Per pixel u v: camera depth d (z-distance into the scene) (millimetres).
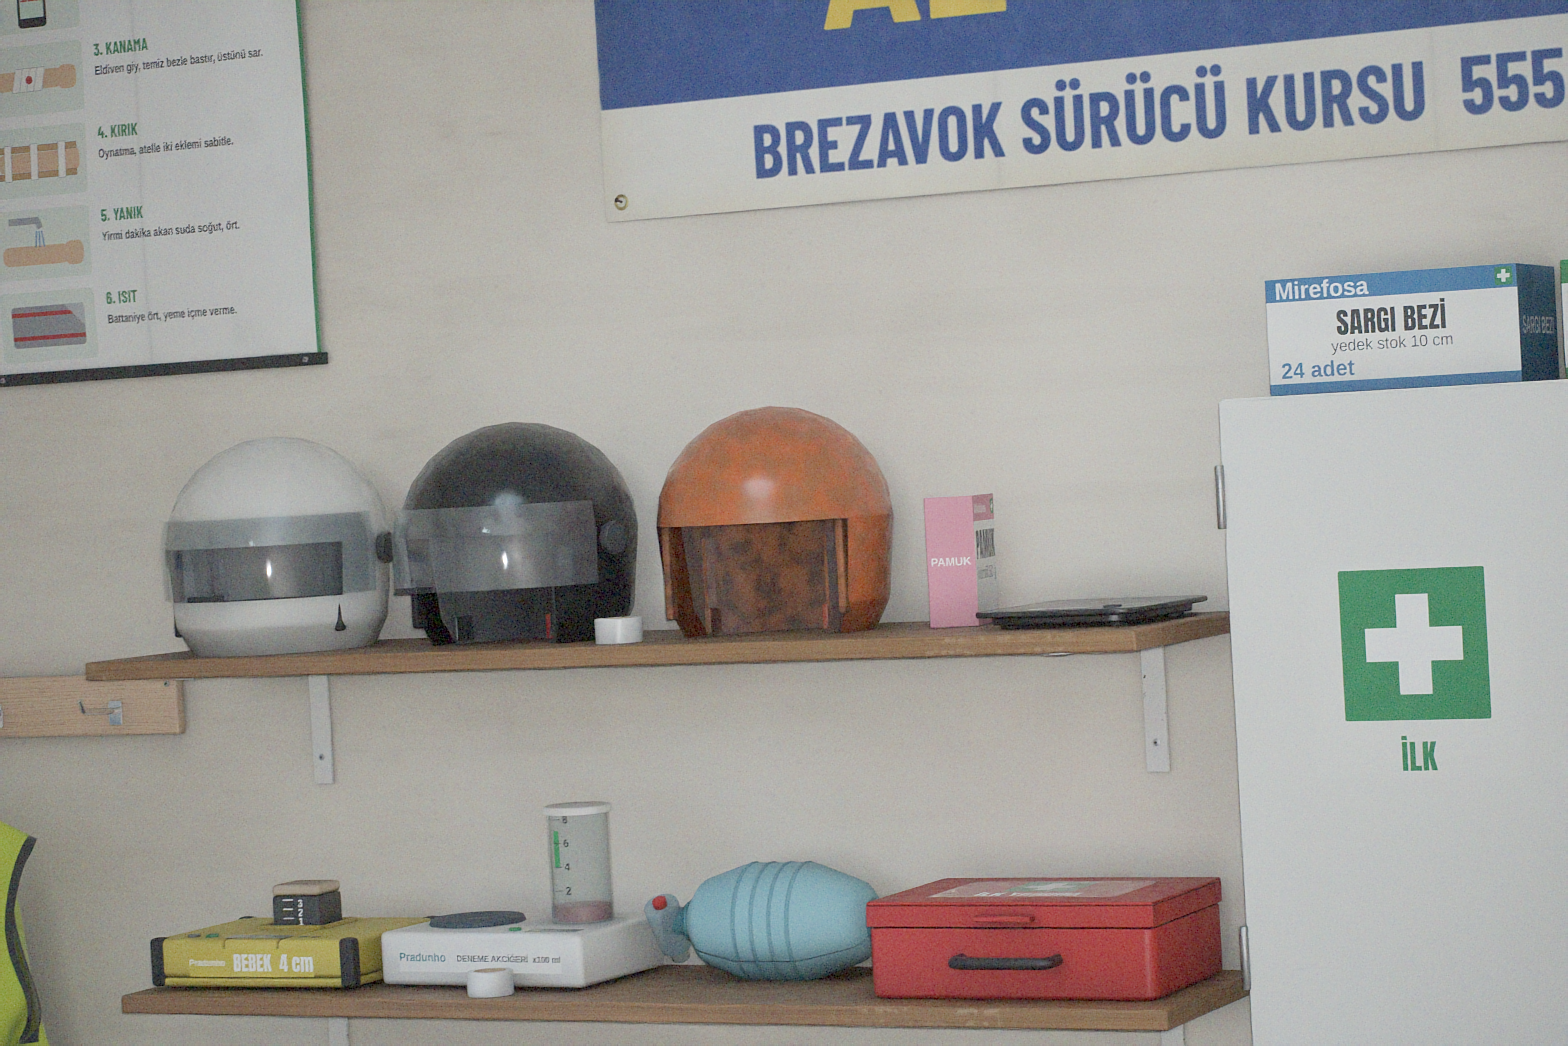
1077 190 4014
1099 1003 3786
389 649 4132
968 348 4075
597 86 4255
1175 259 3970
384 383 4390
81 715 4571
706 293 4207
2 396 4623
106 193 4537
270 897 4484
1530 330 3681
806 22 4136
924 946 3874
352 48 4391
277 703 4470
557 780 4312
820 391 4152
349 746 4429
